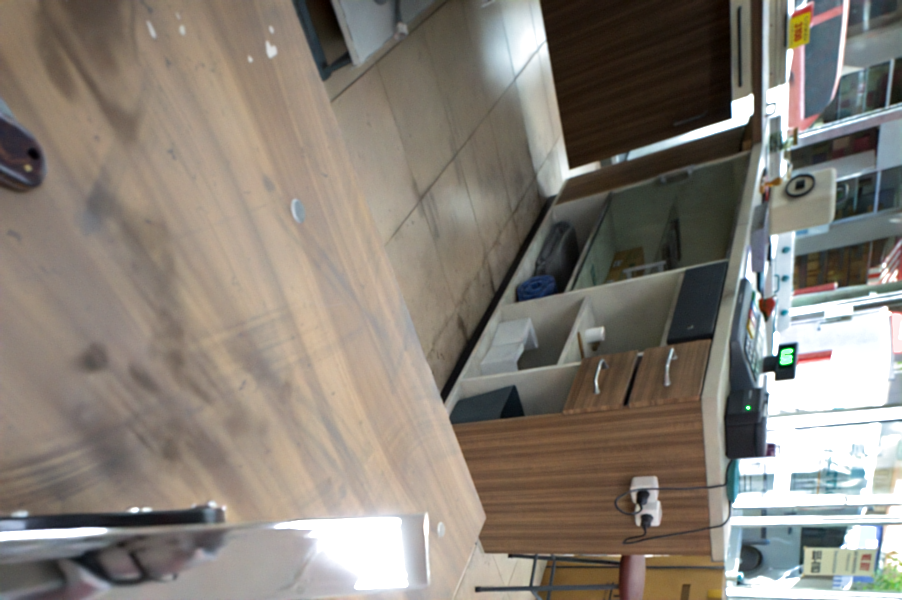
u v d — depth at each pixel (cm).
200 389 37.4
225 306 38.7
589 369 203.7
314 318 45.6
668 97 283.0
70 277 30.5
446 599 65.1
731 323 193.2
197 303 36.9
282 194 42.3
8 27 27.6
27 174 27.2
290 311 43.5
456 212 248.3
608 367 200.4
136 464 34.0
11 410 28.5
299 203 43.5
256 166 40.2
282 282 42.7
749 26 342.8
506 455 216.7
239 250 39.4
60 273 30.1
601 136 302.9
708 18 259.6
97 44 31.0
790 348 211.3
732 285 204.4
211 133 37.1
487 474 226.6
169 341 35.4
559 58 286.9
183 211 35.8
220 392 38.7
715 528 207.0
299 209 43.6
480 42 258.0
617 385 192.5
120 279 32.7
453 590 66.3
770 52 348.1
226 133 38.0
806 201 271.6
